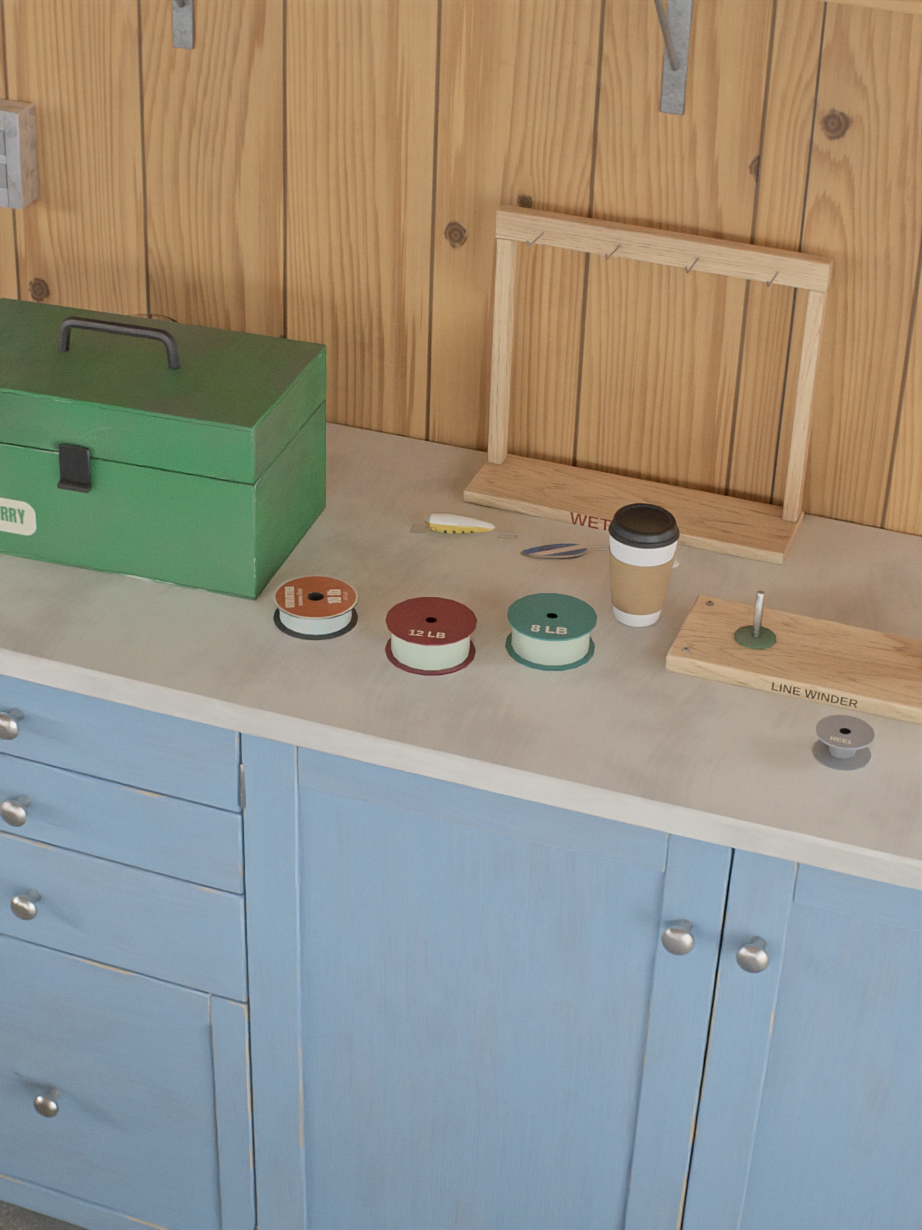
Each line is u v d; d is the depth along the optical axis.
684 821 1.793
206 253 2.341
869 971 1.838
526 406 2.300
